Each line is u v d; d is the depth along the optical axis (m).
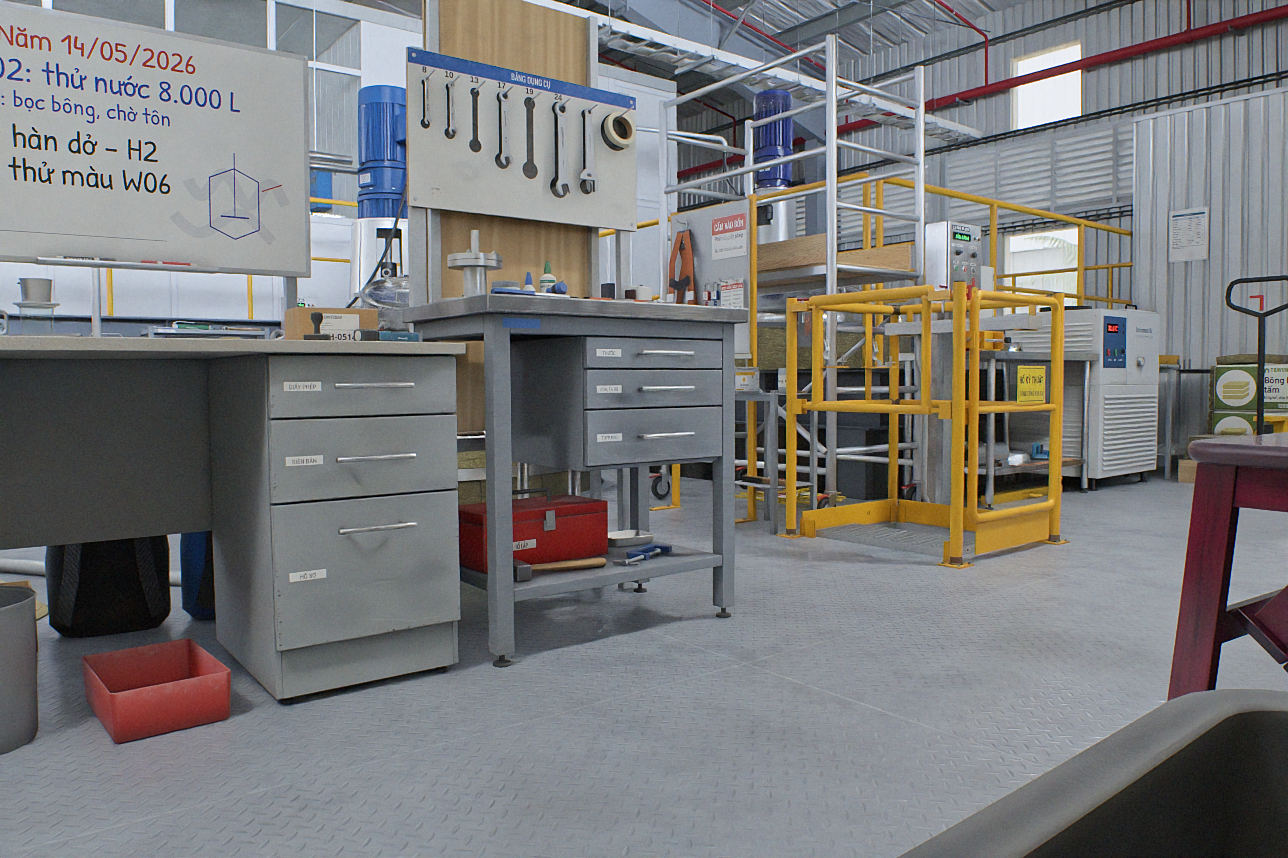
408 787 1.469
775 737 1.672
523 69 2.669
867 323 4.065
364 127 5.930
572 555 2.447
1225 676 1.957
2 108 1.994
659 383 2.338
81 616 2.304
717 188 14.474
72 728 1.703
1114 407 5.216
